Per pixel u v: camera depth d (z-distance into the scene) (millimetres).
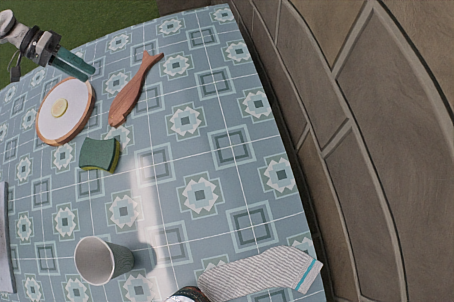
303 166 560
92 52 611
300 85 461
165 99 535
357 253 351
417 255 197
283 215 440
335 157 386
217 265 413
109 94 550
